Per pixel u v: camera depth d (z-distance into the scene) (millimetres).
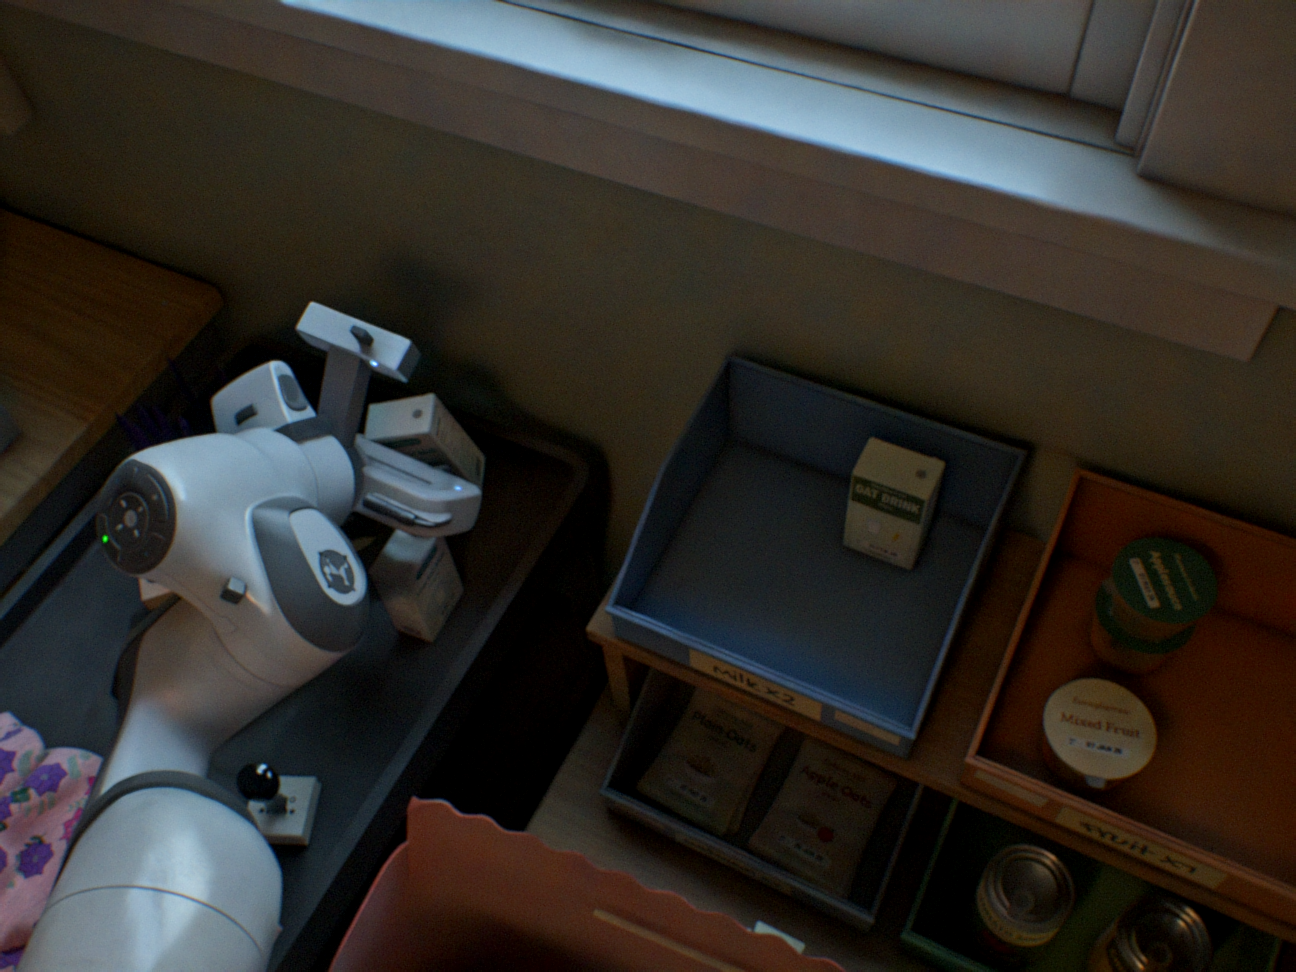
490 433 1196
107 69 1169
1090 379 882
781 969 641
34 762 1031
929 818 1064
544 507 1175
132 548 733
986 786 870
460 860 708
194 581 739
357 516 1184
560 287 1097
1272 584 897
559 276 1085
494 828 661
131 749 736
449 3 866
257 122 1121
